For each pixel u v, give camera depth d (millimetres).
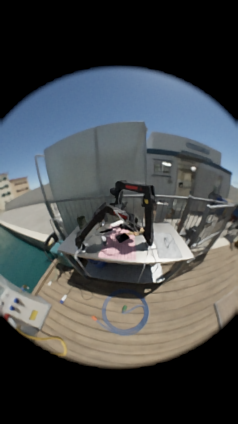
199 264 887
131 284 893
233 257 603
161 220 962
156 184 2746
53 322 298
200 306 345
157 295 689
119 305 639
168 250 509
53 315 383
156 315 467
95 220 463
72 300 644
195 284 640
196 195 2509
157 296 677
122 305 637
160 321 388
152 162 2369
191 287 629
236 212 858
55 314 406
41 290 633
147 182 2767
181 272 885
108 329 366
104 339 256
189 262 990
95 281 933
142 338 248
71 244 632
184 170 4425
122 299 706
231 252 720
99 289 829
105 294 769
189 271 858
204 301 370
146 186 376
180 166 3557
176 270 537
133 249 565
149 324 387
